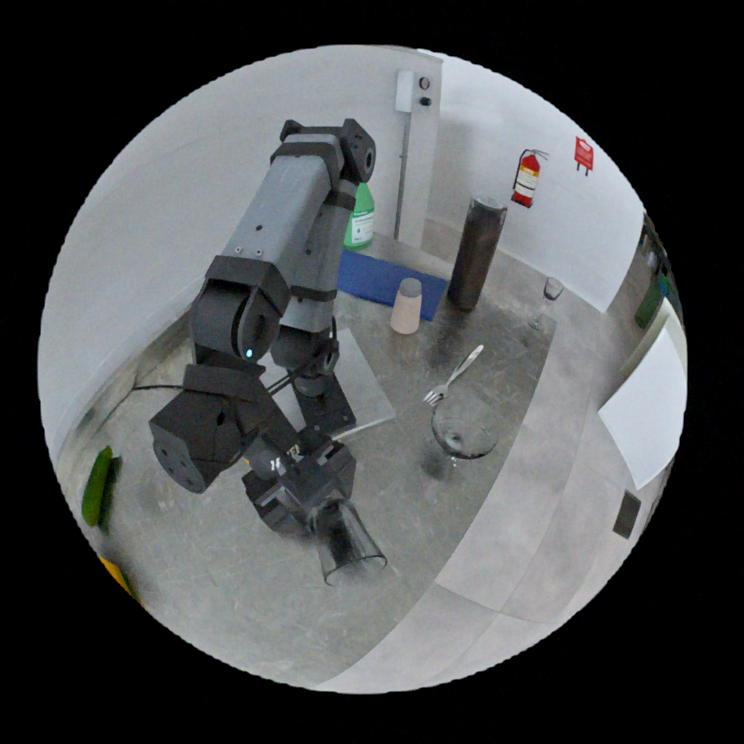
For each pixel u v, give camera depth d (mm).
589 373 1681
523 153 1598
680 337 861
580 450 1371
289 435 300
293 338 404
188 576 335
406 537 403
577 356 1760
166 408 211
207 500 417
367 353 593
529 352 611
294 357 404
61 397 377
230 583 342
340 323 636
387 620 325
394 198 1108
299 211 244
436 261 779
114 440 453
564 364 1714
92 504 329
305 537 398
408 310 572
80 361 415
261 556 375
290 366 416
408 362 584
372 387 537
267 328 261
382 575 368
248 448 280
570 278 2140
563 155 1425
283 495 434
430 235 2472
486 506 1230
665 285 2207
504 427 509
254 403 278
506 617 886
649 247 2928
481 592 990
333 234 350
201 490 217
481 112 1585
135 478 418
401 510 427
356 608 337
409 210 1261
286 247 242
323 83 500
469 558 1092
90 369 449
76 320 371
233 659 237
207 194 508
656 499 995
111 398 475
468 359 578
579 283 2104
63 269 276
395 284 707
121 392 496
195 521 394
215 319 227
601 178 1297
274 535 396
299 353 401
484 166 1974
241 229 243
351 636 307
